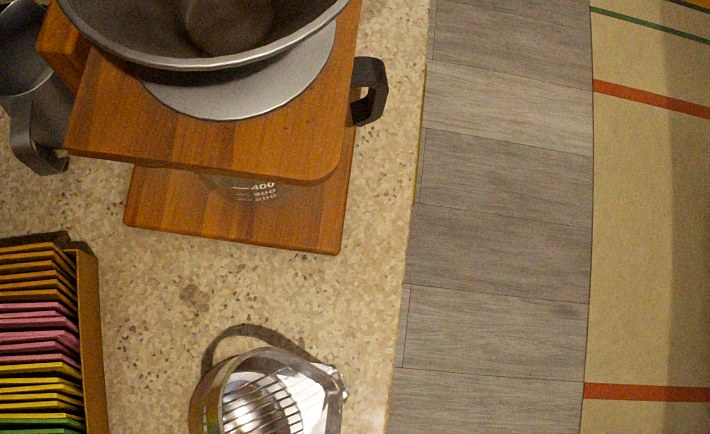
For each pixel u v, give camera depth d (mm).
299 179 248
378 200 434
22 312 326
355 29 266
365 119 389
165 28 233
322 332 408
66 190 407
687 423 1314
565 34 1513
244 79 251
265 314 406
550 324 1332
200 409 379
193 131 247
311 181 251
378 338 412
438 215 1357
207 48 250
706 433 1314
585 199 1412
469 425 1260
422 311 1304
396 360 1274
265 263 414
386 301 418
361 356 408
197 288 404
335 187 416
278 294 410
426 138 1395
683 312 1376
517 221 1377
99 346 380
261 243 403
